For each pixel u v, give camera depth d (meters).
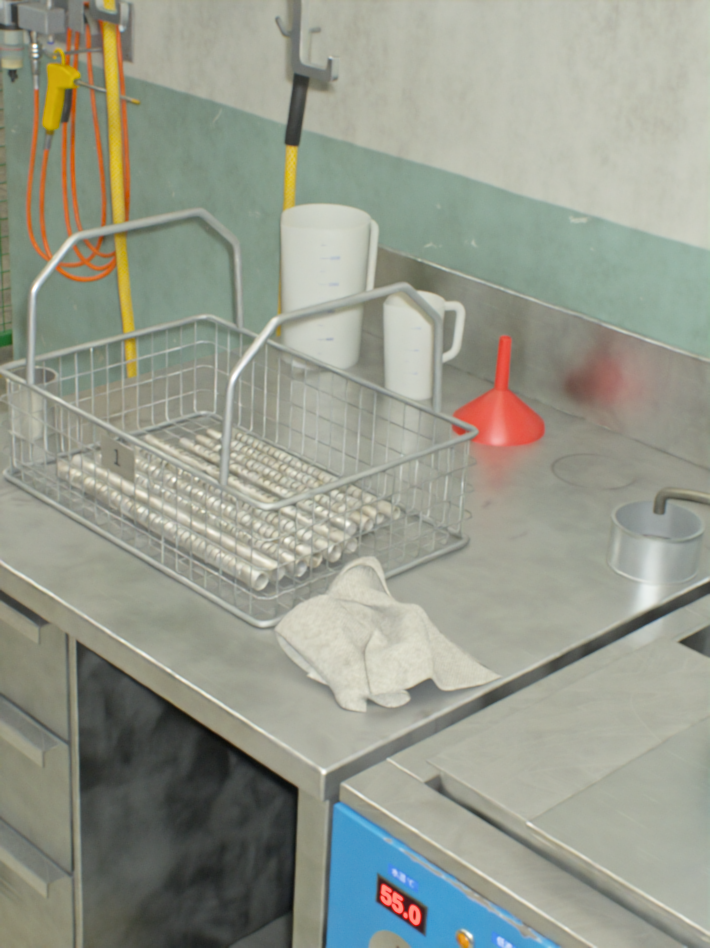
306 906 1.643
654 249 2.257
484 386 2.407
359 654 1.679
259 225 2.822
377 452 2.188
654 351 2.195
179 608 1.804
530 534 1.996
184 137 2.904
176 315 3.050
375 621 1.726
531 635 1.785
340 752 1.577
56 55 2.912
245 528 1.922
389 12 2.490
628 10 2.190
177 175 2.945
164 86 2.908
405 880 1.490
